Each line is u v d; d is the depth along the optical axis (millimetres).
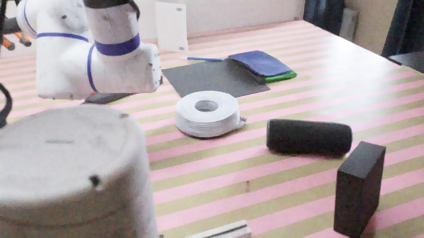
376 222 642
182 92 1090
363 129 903
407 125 916
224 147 846
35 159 303
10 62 1333
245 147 844
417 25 1871
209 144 857
